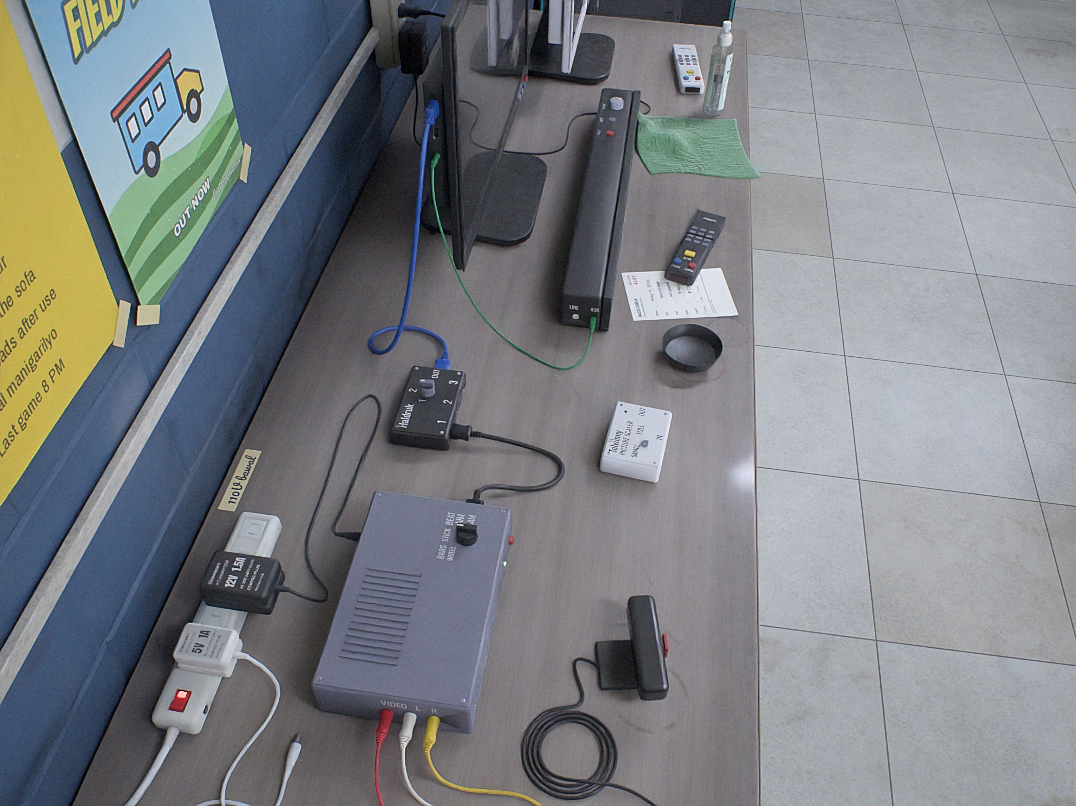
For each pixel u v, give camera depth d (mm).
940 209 2763
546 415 1152
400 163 1527
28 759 752
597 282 1233
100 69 727
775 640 1768
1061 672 1732
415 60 1454
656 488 1078
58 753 797
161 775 835
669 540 1029
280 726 871
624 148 1465
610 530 1036
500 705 892
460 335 1247
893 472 2060
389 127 1600
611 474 1091
